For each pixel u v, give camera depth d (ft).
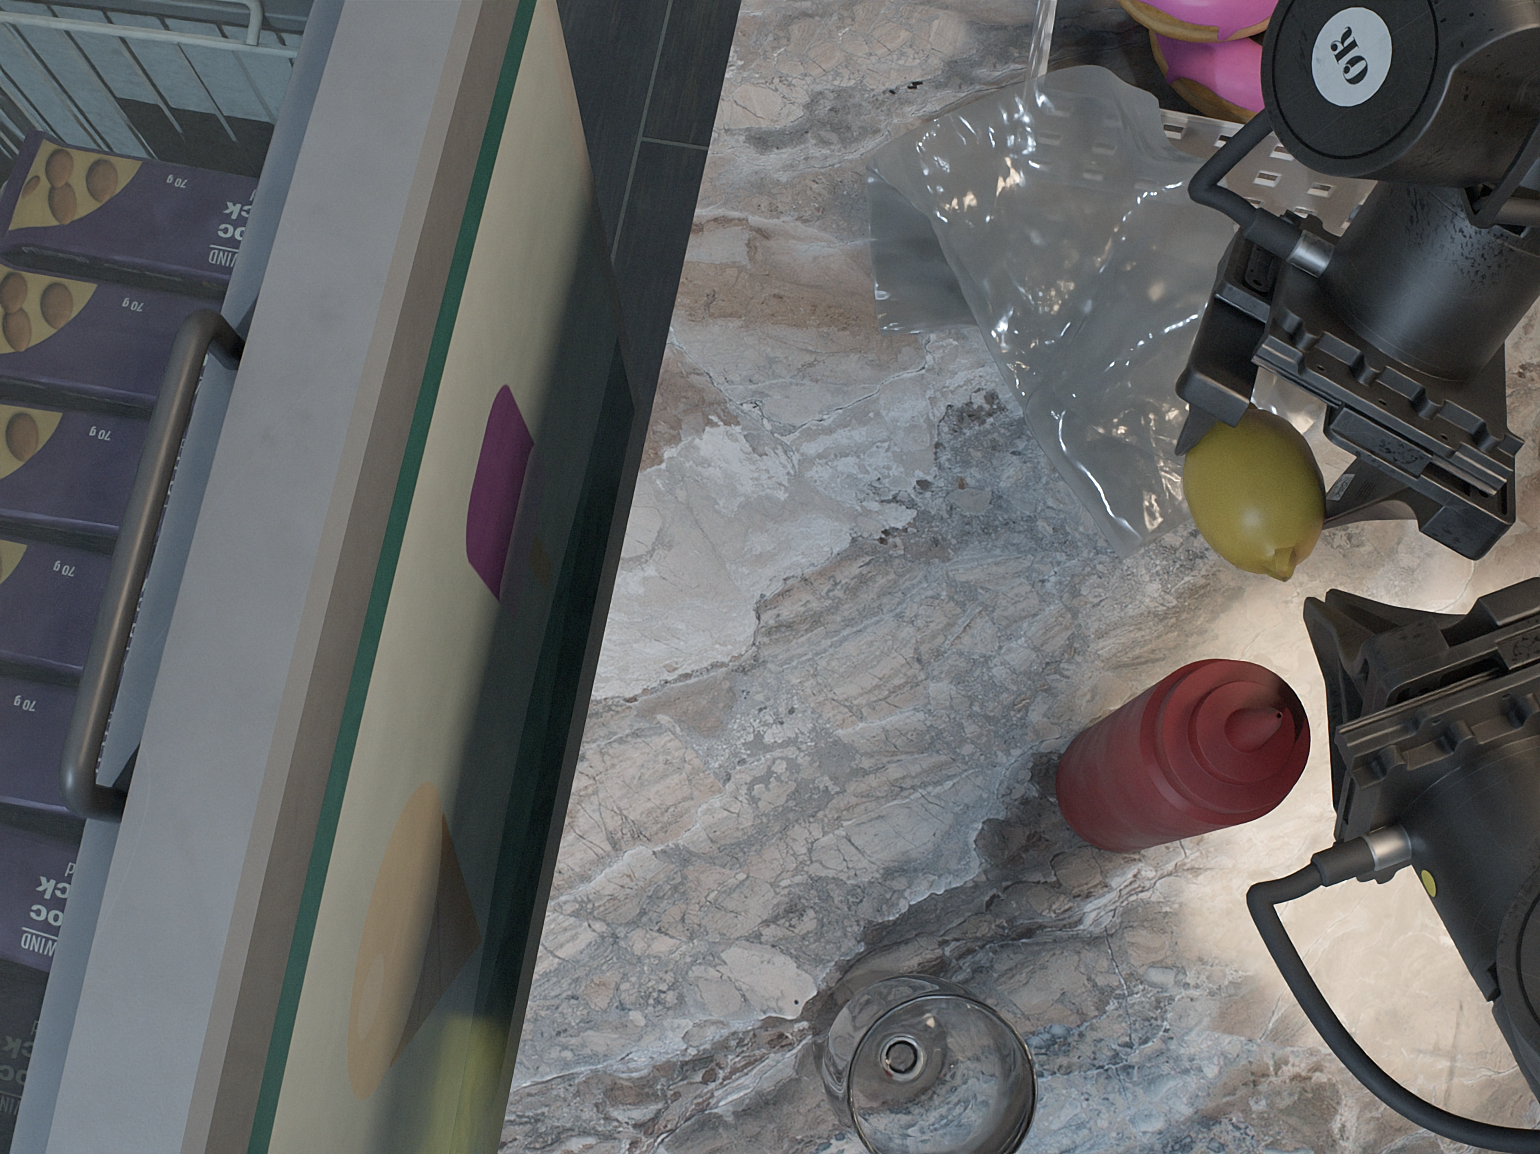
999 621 2.197
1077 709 2.168
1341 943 2.094
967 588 2.208
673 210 4.857
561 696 3.620
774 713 2.165
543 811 3.637
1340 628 1.583
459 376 2.185
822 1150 2.029
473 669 2.610
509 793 3.148
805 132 2.374
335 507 1.741
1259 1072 2.053
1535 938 1.062
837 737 2.158
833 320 2.302
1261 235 1.513
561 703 3.637
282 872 1.719
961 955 2.089
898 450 2.255
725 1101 2.043
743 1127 2.035
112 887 1.635
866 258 2.325
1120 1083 2.050
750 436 2.259
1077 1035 2.065
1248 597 2.207
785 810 2.134
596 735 2.156
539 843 3.657
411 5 1.886
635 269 4.810
